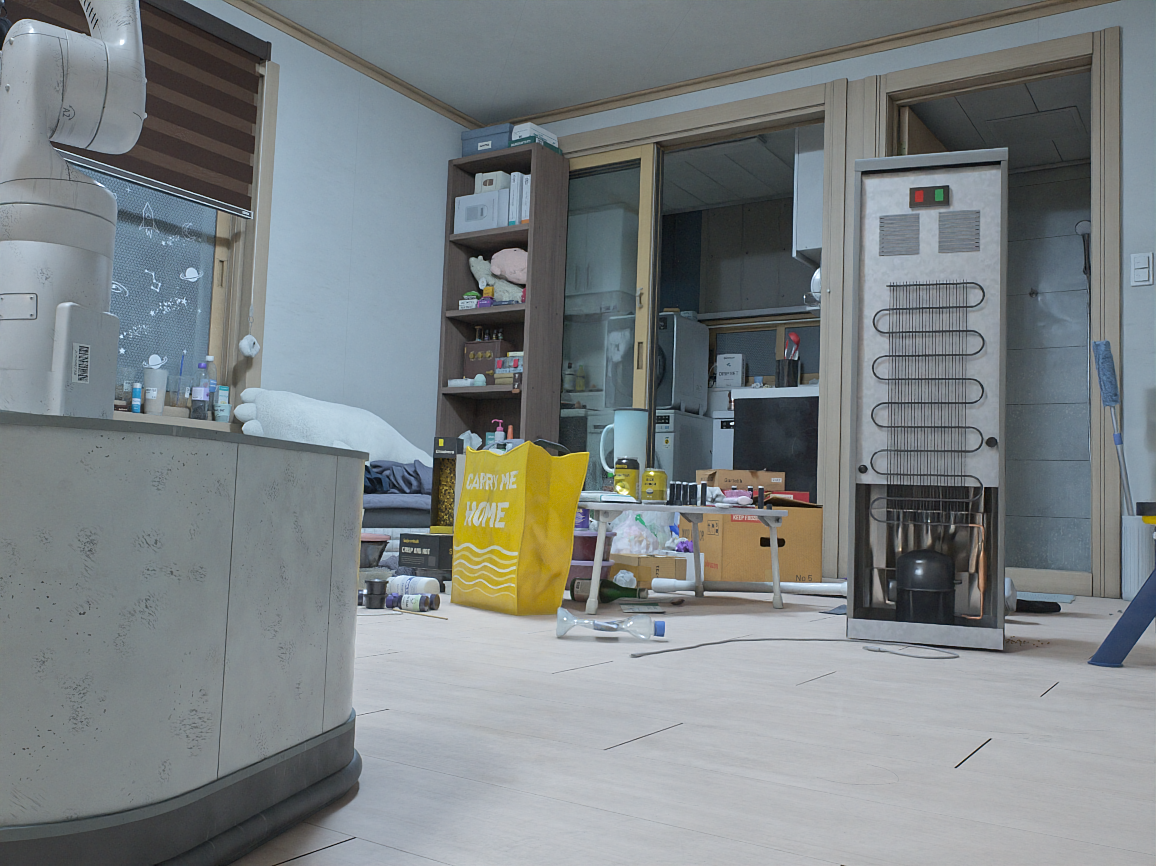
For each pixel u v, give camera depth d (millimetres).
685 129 4843
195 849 661
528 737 1128
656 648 1894
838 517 4275
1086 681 1689
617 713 1278
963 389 2101
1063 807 928
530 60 4671
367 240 4796
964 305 2114
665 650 1848
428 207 5159
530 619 2297
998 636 2020
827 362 4356
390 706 1269
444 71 4826
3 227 806
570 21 4282
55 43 814
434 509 3015
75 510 603
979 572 2083
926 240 2151
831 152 4424
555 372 5077
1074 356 5340
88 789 602
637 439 2705
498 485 2417
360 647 1763
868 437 2158
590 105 5135
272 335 4321
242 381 4208
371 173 4822
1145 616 1874
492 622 2210
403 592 2607
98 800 606
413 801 871
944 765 1071
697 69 4700
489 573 2435
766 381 6515
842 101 4411
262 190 4264
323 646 838
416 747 1062
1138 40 3811
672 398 6031
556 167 5099
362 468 913
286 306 4386
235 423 4211
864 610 2396
